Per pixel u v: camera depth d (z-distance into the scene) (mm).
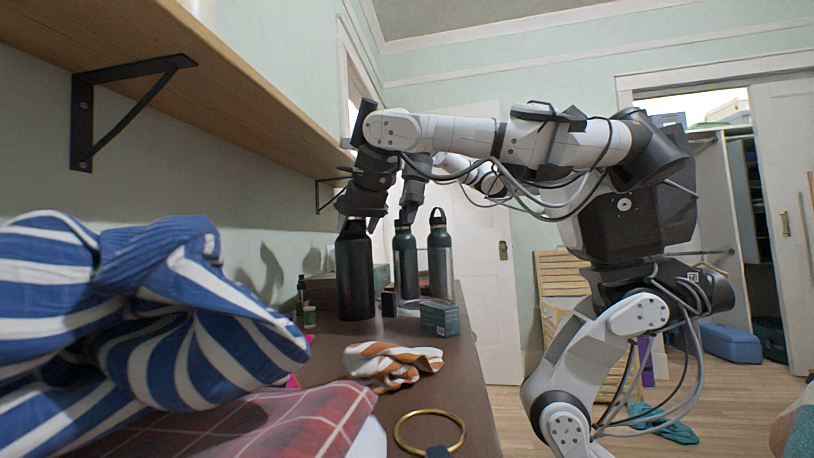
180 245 149
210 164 622
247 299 164
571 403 754
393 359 358
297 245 953
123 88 438
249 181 742
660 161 566
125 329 178
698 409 1690
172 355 166
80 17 305
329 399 203
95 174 416
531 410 782
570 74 2298
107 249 156
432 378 378
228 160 675
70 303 137
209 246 167
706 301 723
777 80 2082
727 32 2112
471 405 312
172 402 154
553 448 739
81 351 170
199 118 549
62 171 380
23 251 131
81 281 144
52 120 374
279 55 928
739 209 2355
